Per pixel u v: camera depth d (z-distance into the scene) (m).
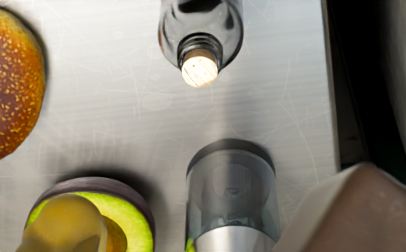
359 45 0.987
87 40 0.555
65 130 0.582
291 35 0.554
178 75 0.565
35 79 0.545
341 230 0.150
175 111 0.577
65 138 0.585
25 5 0.544
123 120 0.579
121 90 0.570
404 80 0.752
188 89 0.570
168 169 0.596
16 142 0.560
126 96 0.572
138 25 0.550
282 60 0.561
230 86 0.569
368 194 0.152
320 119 0.580
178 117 0.579
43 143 0.586
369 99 0.898
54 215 0.289
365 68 0.947
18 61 0.536
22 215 0.611
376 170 0.154
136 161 0.593
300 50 0.558
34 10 0.546
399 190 0.153
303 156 0.592
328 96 0.573
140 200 0.574
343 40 1.004
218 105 0.575
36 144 0.587
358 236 0.150
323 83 0.568
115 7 0.545
